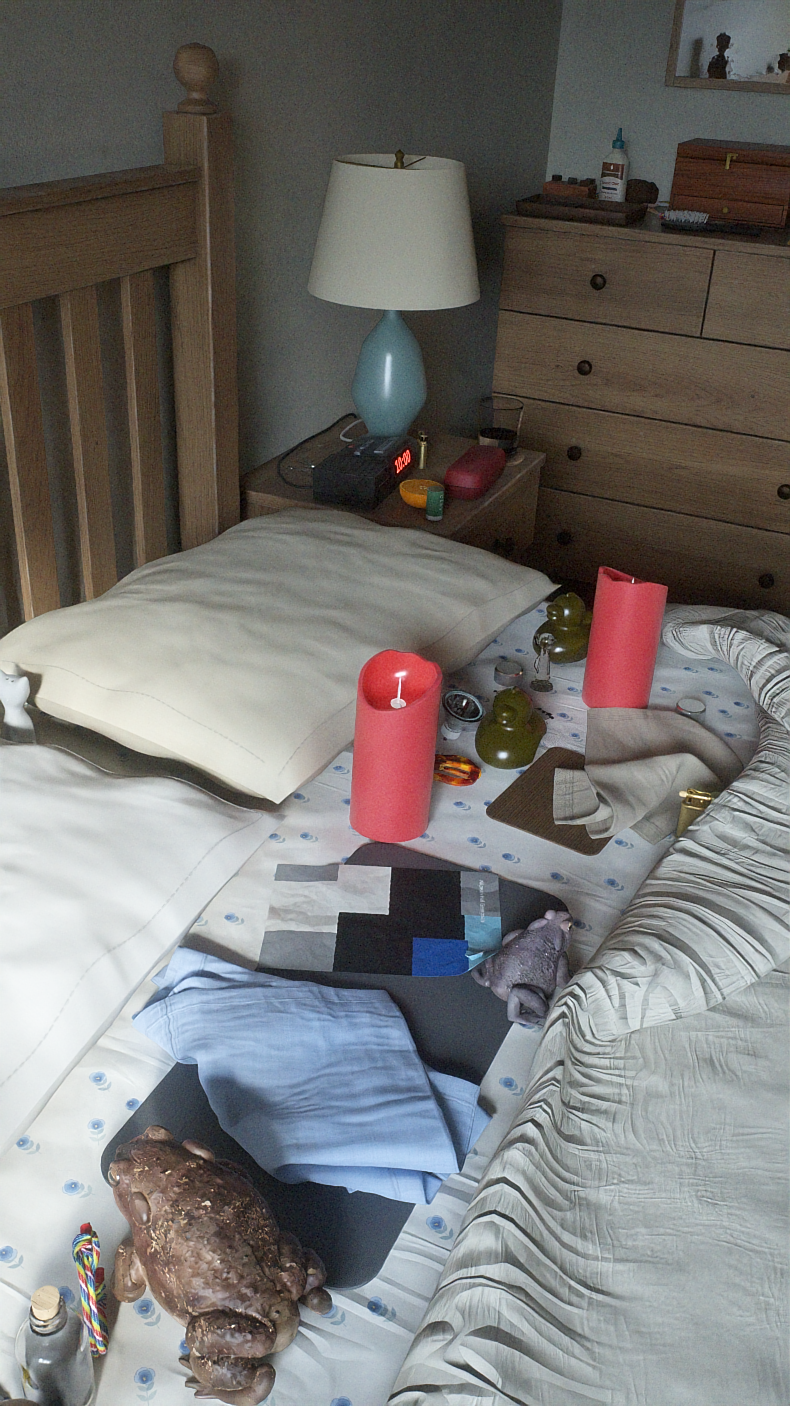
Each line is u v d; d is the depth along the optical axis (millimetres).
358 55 2113
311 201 2089
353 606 1394
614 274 2660
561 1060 861
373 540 1563
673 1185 849
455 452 2207
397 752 1159
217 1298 720
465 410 3004
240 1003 972
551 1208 798
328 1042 954
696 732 1391
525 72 2822
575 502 2926
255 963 1053
